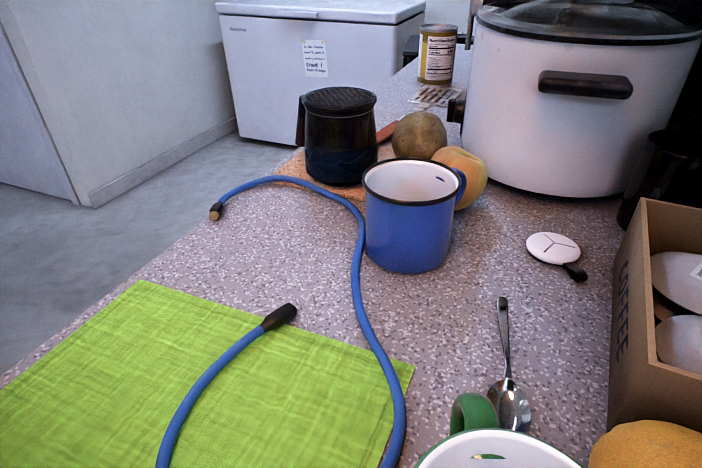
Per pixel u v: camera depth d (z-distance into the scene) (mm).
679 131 436
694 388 222
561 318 350
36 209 2248
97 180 2235
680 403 231
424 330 340
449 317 352
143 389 295
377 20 2209
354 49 2338
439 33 834
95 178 2222
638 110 427
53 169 2216
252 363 313
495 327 342
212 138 2965
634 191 433
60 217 2183
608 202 504
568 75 401
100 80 2136
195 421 275
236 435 267
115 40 2166
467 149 555
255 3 2455
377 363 312
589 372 307
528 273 397
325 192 510
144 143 2461
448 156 449
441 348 325
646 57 396
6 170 2391
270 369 308
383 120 733
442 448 164
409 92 865
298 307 362
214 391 293
